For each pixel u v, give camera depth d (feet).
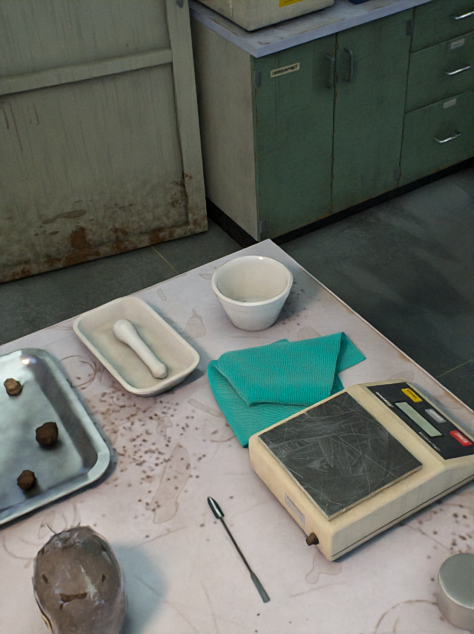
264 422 4.230
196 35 9.499
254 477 4.003
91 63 9.044
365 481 3.616
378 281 9.880
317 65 9.109
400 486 3.630
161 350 4.686
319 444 3.781
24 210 9.794
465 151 11.128
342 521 3.509
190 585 3.593
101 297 9.903
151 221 10.493
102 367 4.626
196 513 3.865
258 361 4.449
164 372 4.478
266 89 8.916
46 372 4.530
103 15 8.852
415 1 9.284
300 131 9.461
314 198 10.123
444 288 9.721
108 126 9.565
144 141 9.830
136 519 3.858
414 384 4.415
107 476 4.052
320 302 4.956
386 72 9.682
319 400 4.256
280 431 3.850
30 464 4.117
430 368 8.753
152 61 9.220
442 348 8.971
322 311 4.893
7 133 9.203
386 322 9.326
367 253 10.302
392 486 3.631
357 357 4.569
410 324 9.282
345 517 3.523
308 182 9.933
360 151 10.118
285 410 4.289
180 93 9.547
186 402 4.394
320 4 8.972
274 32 8.766
